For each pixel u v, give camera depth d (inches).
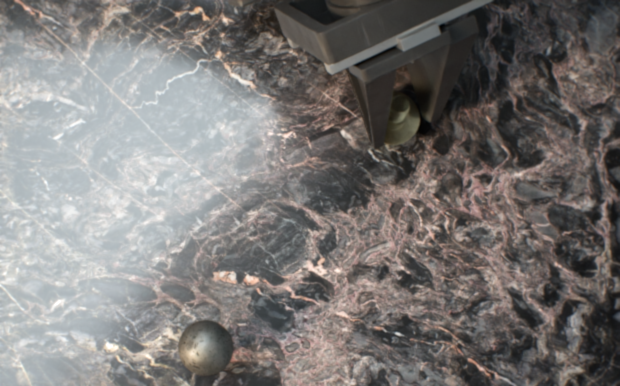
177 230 26.52
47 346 26.03
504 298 26.65
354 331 26.39
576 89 27.42
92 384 25.96
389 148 27.00
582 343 26.59
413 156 27.00
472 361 26.42
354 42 21.90
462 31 22.62
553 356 26.52
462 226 26.83
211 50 27.13
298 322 26.36
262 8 27.32
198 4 27.27
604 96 27.43
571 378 26.47
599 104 27.39
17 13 27.05
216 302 26.34
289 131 26.95
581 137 27.26
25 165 26.56
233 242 26.54
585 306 26.71
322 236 26.65
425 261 26.68
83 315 26.16
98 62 26.97
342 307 26.45
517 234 26.87
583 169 27.15
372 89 22.76
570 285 26.76
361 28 21.83
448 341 26.46
